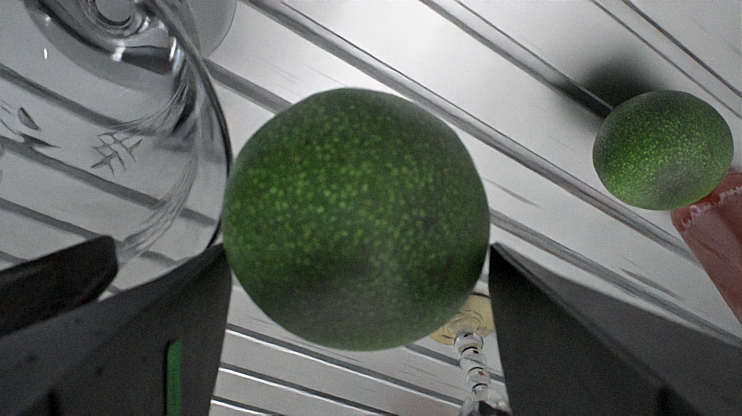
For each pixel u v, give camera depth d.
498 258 0.122
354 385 0.480
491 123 0.323
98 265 0.113
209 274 0.113
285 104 0.319
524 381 0.106
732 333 0.470
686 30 0.295
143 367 0.083
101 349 0.073
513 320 0.112
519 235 0.383
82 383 0.067
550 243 0.404
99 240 0.119
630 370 0.069
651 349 0.072
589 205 0.368
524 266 0.109
